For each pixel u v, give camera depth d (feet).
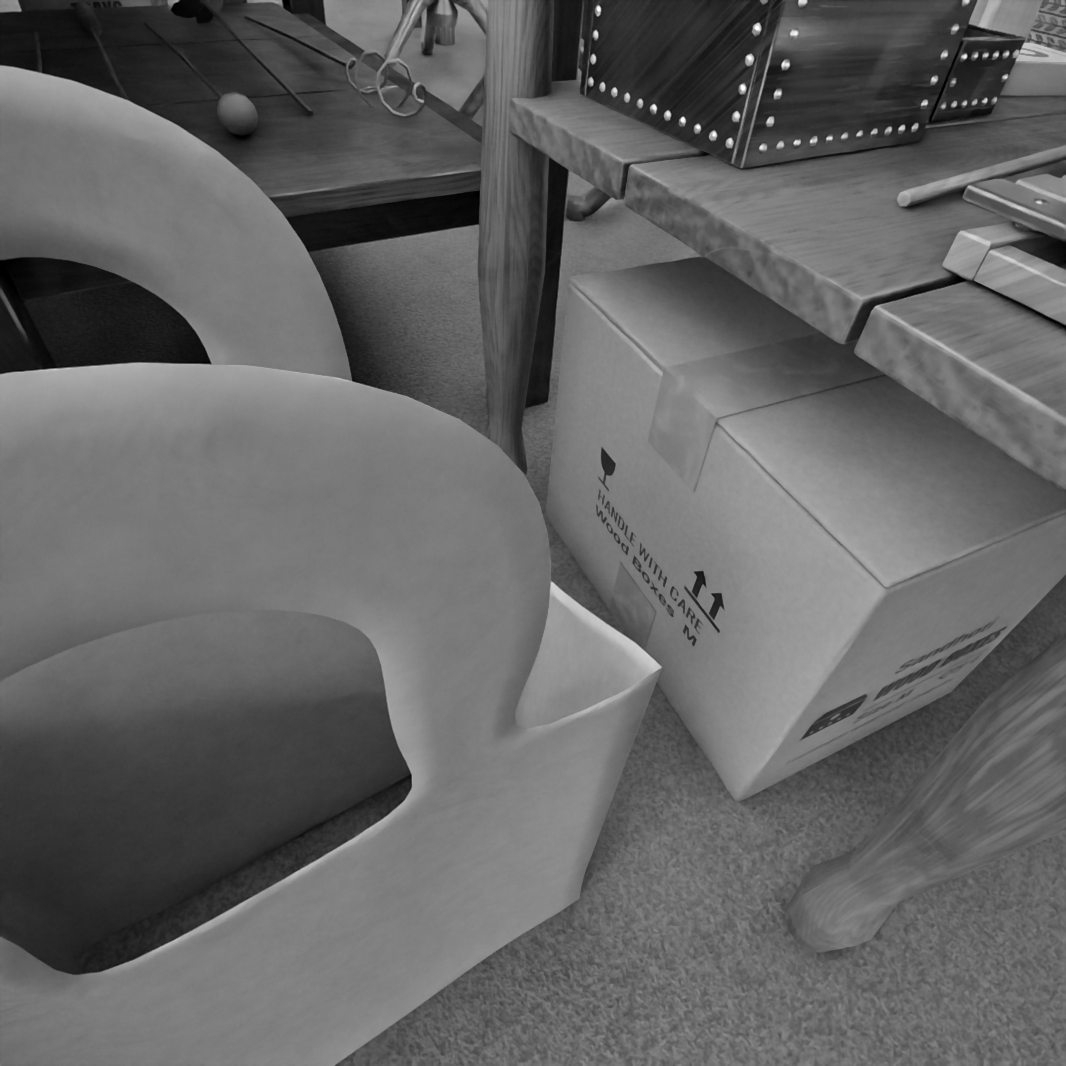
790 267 0.763
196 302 0.555
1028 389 0.593
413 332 2.589
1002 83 1.268
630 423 1.347
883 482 1.005
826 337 1.296
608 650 0.728
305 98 1.996
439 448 0.292
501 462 0.323
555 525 1.878
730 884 1.269
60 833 0.875
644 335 1.260
